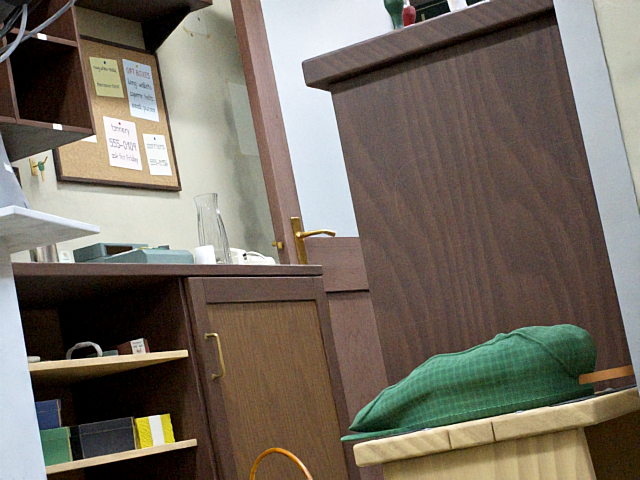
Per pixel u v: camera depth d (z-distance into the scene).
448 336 1.795
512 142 1.761
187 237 4.315
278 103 4.474
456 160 1.795
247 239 4.622
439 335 1.800
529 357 1.303
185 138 4.433
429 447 1.254
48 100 3.608
